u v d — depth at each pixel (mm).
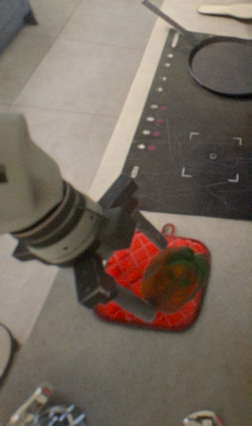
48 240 342
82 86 2119
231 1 1216
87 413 509
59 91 2072
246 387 543
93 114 1996
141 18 2616
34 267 1467
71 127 1922
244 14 1165
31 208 308
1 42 2083
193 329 580
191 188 732
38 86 2076
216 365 554
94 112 2006
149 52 995
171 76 937
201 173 758
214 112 875
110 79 2184
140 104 869
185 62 979
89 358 543
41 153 341
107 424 505
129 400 520
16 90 2038
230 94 911
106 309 574
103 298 349
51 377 528
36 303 1391
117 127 816
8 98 1995
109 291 353
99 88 2126
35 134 1867
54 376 529
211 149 801
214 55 1010
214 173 762
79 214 358
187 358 555
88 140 1882
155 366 545
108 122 1973
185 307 588
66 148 1836
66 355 543
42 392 478
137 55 2355
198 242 659
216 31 1098
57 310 576
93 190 711
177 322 575
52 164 349
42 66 2181
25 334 1332
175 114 855
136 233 657
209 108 881
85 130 1921
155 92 893
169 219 691
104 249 385
